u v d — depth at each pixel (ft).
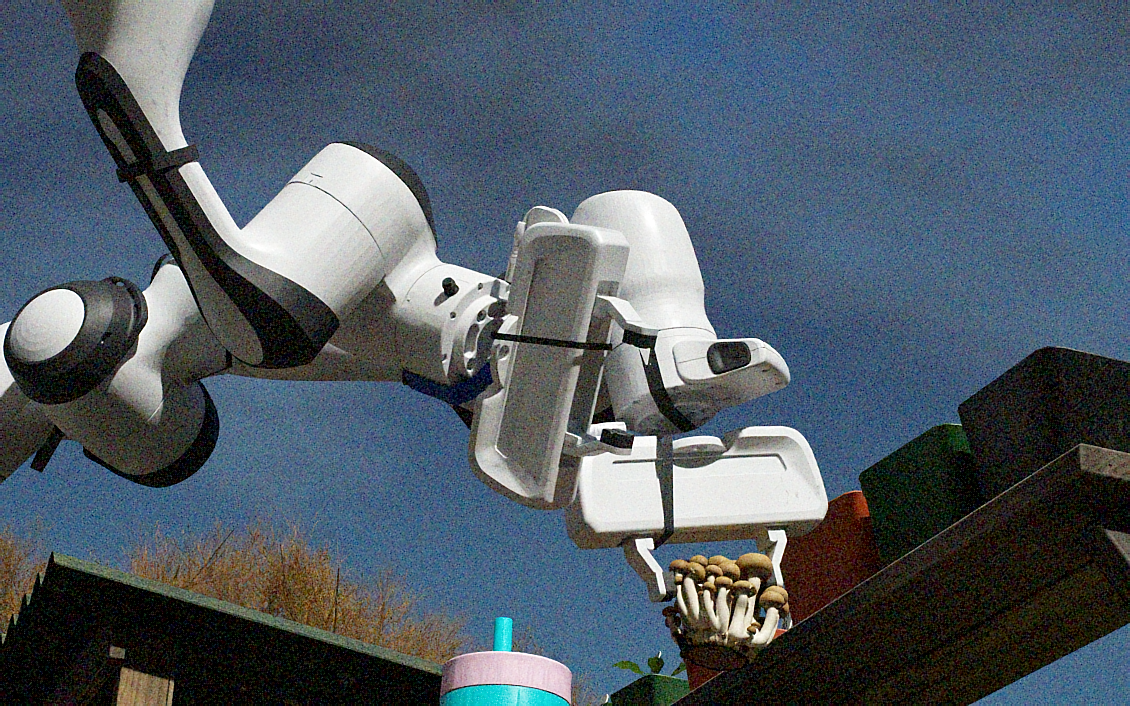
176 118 5.494
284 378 6.555
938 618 5.976
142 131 5.450
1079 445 5.157
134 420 6.571
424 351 5.734
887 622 6.018
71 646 11.729
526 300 5.642
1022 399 5.644
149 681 10.895
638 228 6.025
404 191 5.728
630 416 5.976
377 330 5.848
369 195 5.676
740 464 5.931
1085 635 6.039
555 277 5.586
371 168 5.703
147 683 10.888
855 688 6.497
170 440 6.694
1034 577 5.694
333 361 6.463
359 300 5.727
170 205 5.500
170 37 5.454
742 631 5.700
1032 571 5.659
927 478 6.020
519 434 5.642
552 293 5.590
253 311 5.526
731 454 5.924
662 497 5.795
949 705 6.593
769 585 5.840
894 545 6.129
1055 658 6.206
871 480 6.240
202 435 6.781
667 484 5.795
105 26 5.434
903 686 6.464
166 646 10.988
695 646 5.722
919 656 6.280
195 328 6.536
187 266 5.610
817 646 6.204
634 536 5.749
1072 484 5.186
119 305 6.476
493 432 5.687
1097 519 5.224
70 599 11.166
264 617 10.998
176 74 5.479
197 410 6.763
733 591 5.742
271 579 122.450
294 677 11.482
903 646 6.175
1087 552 5.271
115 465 6.751
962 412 5.872
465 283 5.741
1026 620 5.961
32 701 12.523
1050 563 5.608
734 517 5.847
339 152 5.738
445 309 5.701
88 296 6.459
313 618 116.368
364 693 11.566
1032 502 5.292
